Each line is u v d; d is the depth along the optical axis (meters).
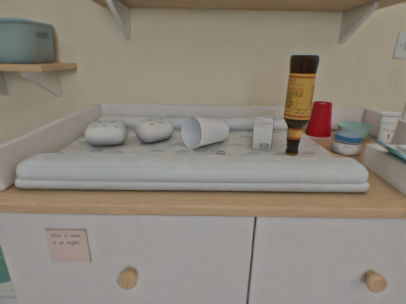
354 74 0.952
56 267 0.528
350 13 0.837
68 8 0.878
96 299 0.558
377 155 0.611
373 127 0.902
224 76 0.954
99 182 0.502
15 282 0.541
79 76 0.952
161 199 0.486
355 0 0.710
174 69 0.945
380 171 0.598
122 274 0.501
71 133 0.750
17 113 0.998
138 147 0.679
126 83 0.961
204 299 0.559
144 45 0.917
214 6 0.834
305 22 0.894
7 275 0.810
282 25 0.897
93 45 0.917
